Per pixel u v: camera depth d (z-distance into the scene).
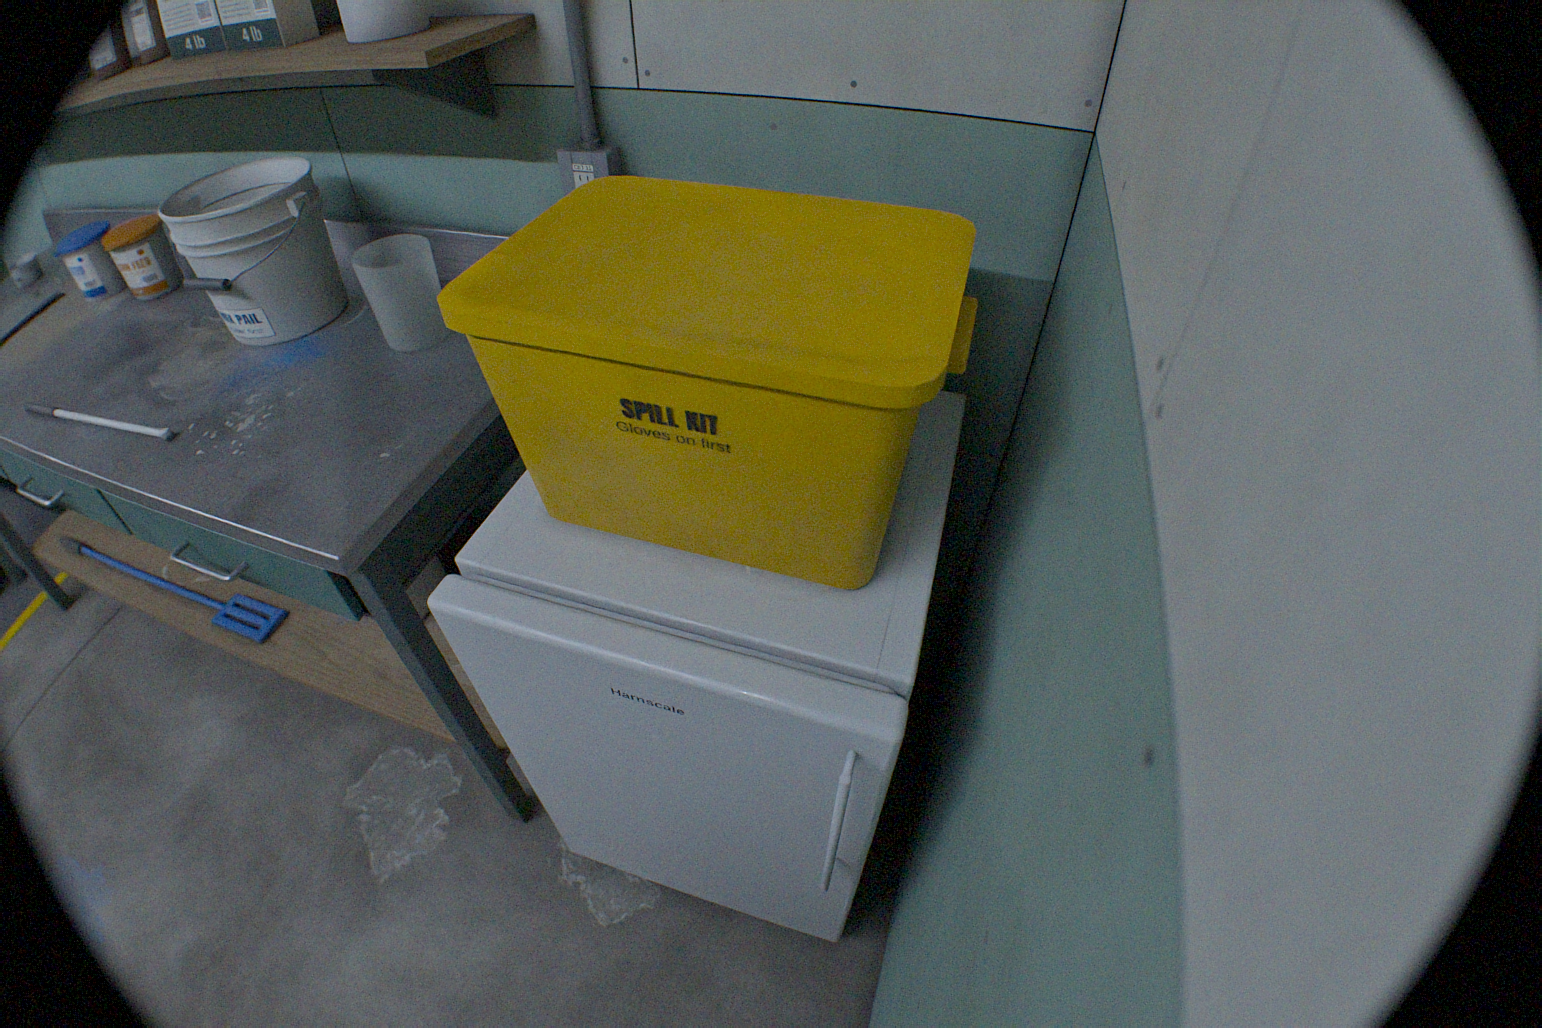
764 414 0.616
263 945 1.217
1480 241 0.130
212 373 1.066
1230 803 0.203
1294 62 0.247
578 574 0.802
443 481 0.977
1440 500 0.137
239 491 0.863
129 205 1.419
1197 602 0.268
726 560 0.804
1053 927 0.343
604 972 1.221
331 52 0.794
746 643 0.746
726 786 0.863
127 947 1.169
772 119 0.924
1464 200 0.136
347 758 1.514
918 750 1.536
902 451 0.620
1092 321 0.621
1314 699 0.173
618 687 0.767
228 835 1.371
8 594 1.819
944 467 0.930
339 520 0.824
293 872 1.326
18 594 1.822
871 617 0.756
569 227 0.765
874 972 1.221
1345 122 0.202
